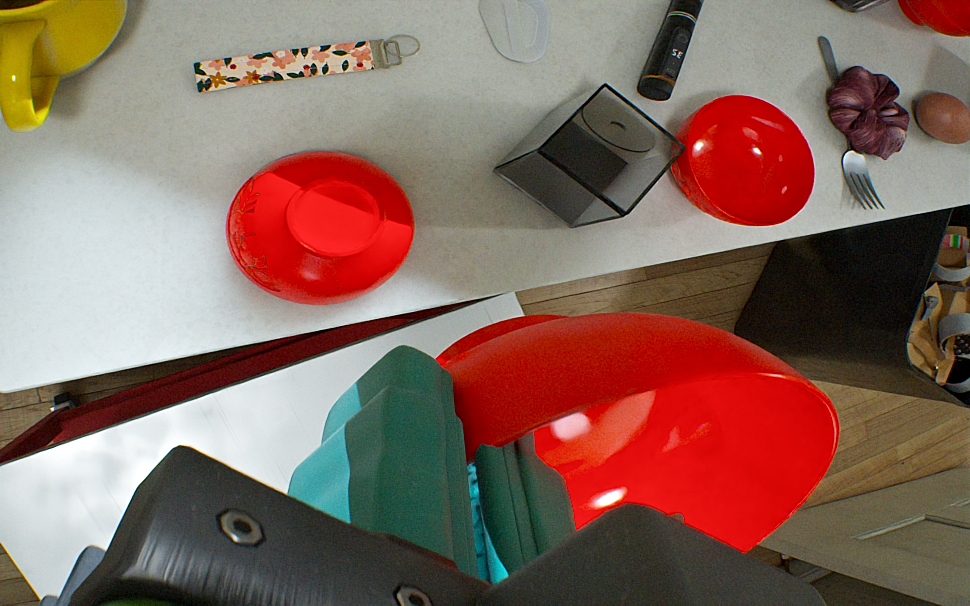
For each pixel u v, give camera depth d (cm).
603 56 58.6
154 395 100.2
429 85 53.7
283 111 50.2
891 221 130.6
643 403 21.7
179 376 103.0
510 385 14.6
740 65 63.3
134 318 46.8
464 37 54.6
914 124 71.5
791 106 65.2
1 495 57.6
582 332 15.8
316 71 50.4
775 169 60.0
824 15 67.6
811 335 134.1
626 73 59.2
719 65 62.5
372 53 51.8
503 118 55.6
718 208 53.9
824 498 168.7
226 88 48.5
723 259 158.3
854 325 124.2
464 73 54.6
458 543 9.9
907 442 179.3
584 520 23.1
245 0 49.0
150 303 47.1
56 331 44.9
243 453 65.6
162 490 5.9
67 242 45.2
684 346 15.1
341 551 6.7
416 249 53.3
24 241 44.1
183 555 5.4
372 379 15.0
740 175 60.4
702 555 6.3
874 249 130.5
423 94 53.5
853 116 64.5
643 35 59.9
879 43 70.4
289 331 50.3
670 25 58.6
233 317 49.0
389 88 52.7
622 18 59.3
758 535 20.8
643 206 59.4
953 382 128.2
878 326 118.5
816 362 138.4
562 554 6.6
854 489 172.4
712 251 61.7
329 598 6.0
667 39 58.2
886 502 161.6
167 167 47.5
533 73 56.5
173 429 63.5
